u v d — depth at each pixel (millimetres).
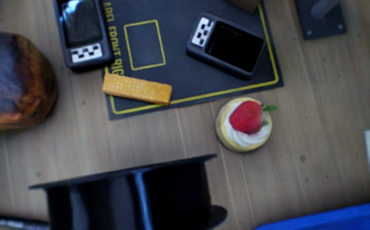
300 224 405
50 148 428
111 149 433
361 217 432
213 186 436
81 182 246
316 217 408
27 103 366
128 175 249
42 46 446
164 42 456
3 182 418
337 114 461
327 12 456
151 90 421
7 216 405
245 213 434
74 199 246
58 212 252
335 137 456
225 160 442
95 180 245
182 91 448
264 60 462
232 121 391
